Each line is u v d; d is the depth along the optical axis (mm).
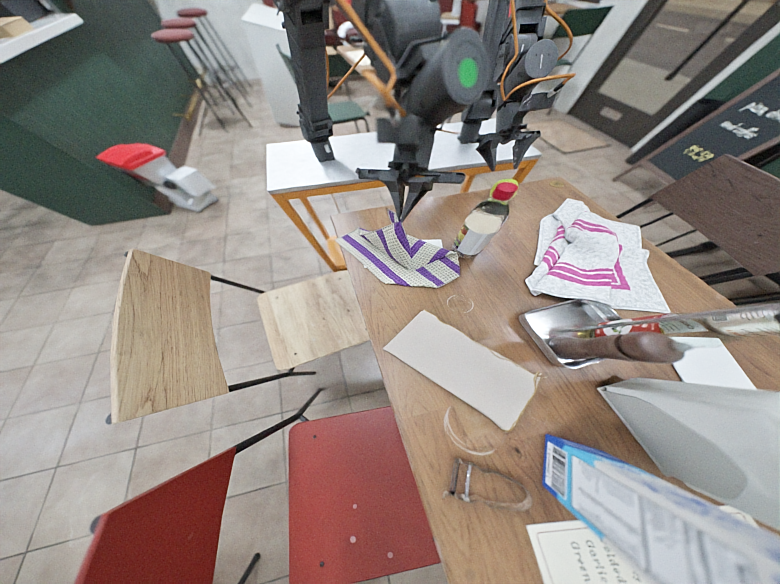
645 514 169
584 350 292
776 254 507
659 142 1630
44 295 1270
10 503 795
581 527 248
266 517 762
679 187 635
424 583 677
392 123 194
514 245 472
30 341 1123
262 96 2814
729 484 212
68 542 740
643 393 264
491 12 420
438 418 307
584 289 392
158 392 327
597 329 347
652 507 167
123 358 322
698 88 1513
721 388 228
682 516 151
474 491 266
